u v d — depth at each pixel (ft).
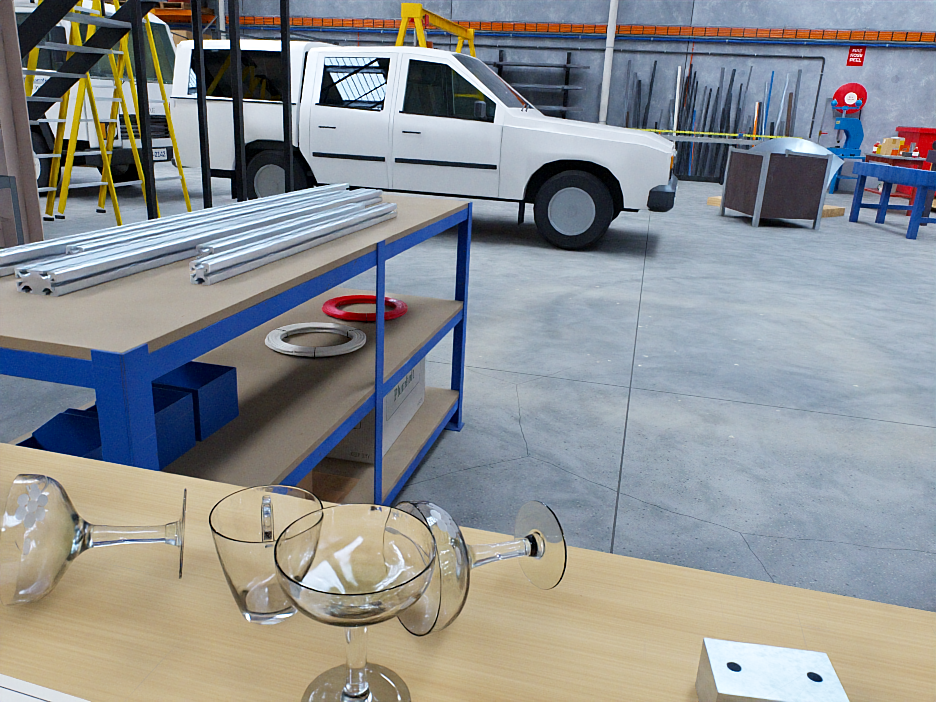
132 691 1.572
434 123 22.630
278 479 4.723
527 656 1.731
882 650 1.811
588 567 2.083
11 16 13.598
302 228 5.603
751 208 30.316
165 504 2.294
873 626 1.897
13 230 14.203
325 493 6.917
